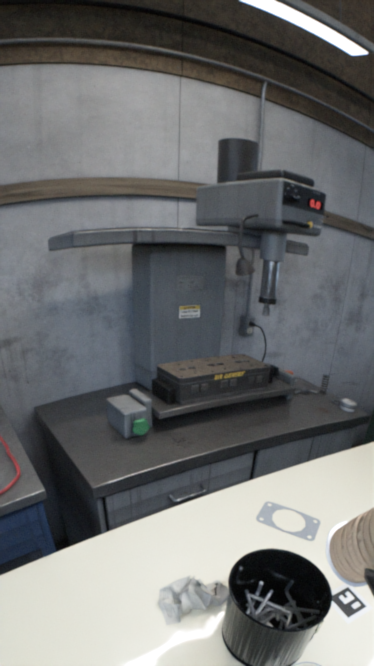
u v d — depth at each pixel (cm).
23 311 116.3
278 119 82.6
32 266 104.7
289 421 131.2
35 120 59.3
